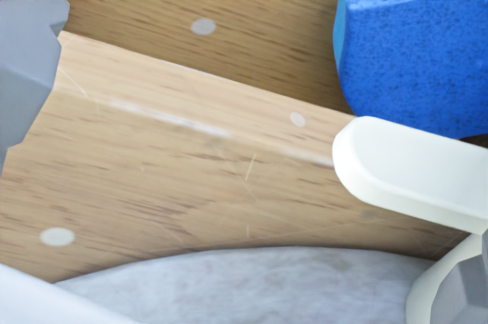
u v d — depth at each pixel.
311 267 0.343
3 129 0.105
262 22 0.515
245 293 0.337
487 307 0.127
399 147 0.278
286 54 0.531
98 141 0.311
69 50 0.304
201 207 0.335
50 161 0.316
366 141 0.274
